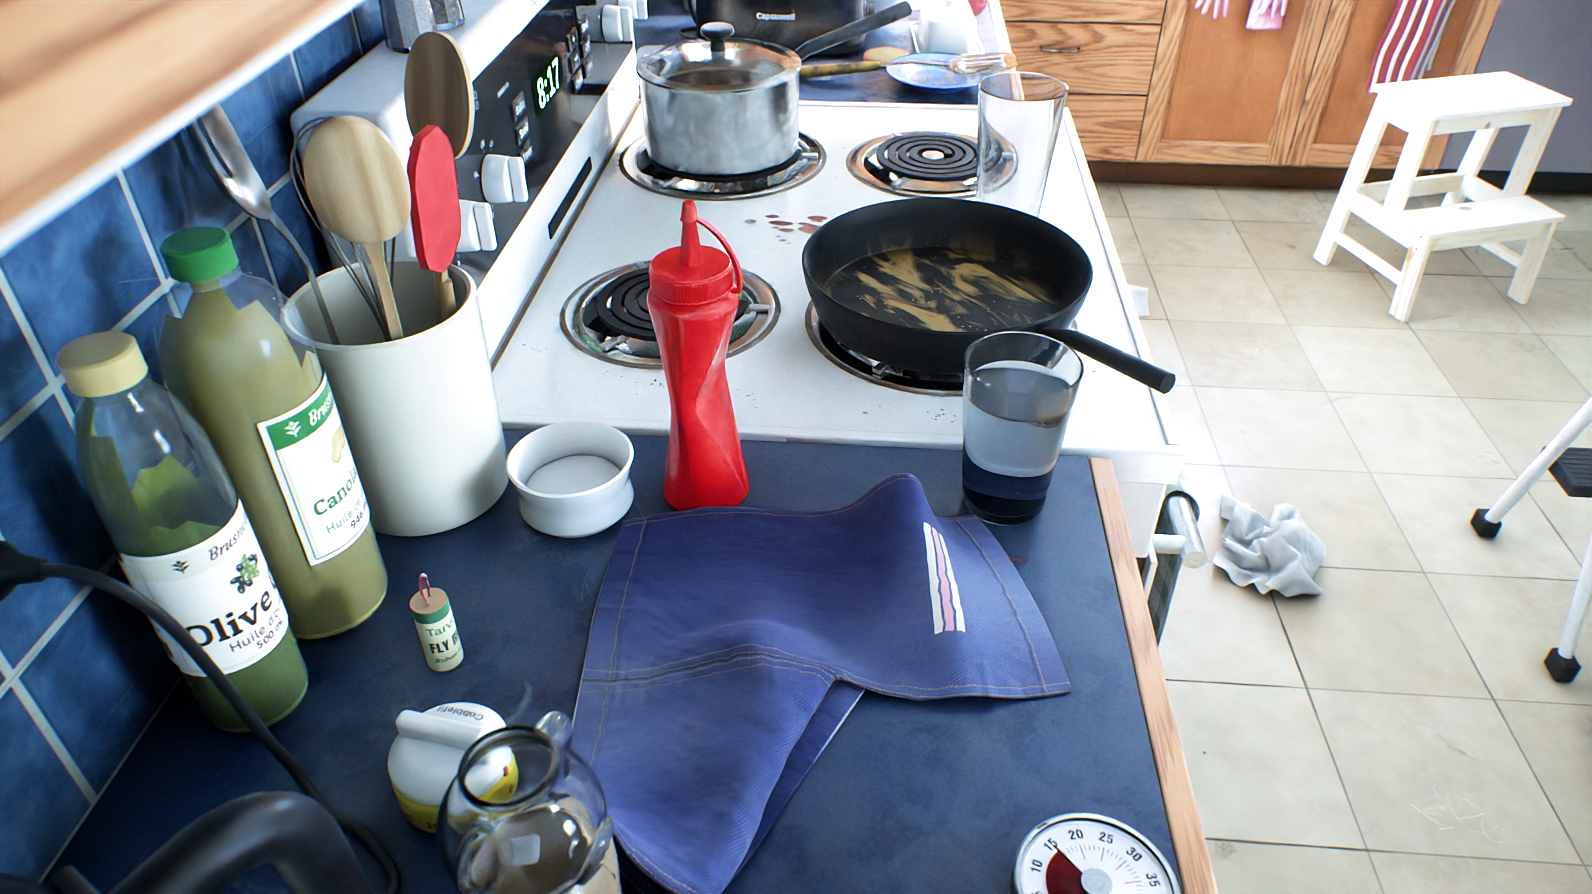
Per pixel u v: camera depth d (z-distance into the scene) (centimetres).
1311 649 189.3
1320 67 312.3
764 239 114.1
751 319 103.2
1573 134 318.7
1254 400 249.9
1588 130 317.6
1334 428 241.2
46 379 54.5
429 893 55.4
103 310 58.3
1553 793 165.9
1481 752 171.9
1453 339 270.9
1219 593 200.3
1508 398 250.3
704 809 56.3
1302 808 163.9
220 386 56.8
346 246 78.9
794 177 126.4
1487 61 308.3
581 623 70.3
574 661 67.7
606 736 62.4
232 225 69.8
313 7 19.4
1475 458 232.4
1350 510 218.9
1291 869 155.9
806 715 61.3
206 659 51.7
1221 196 338.8
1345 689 182.2
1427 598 199.1
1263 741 173.8
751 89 118.0
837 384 92.3
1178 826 58.4
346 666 67.5
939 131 138.2
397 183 59.3
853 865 56.6
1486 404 248.4
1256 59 313.3
